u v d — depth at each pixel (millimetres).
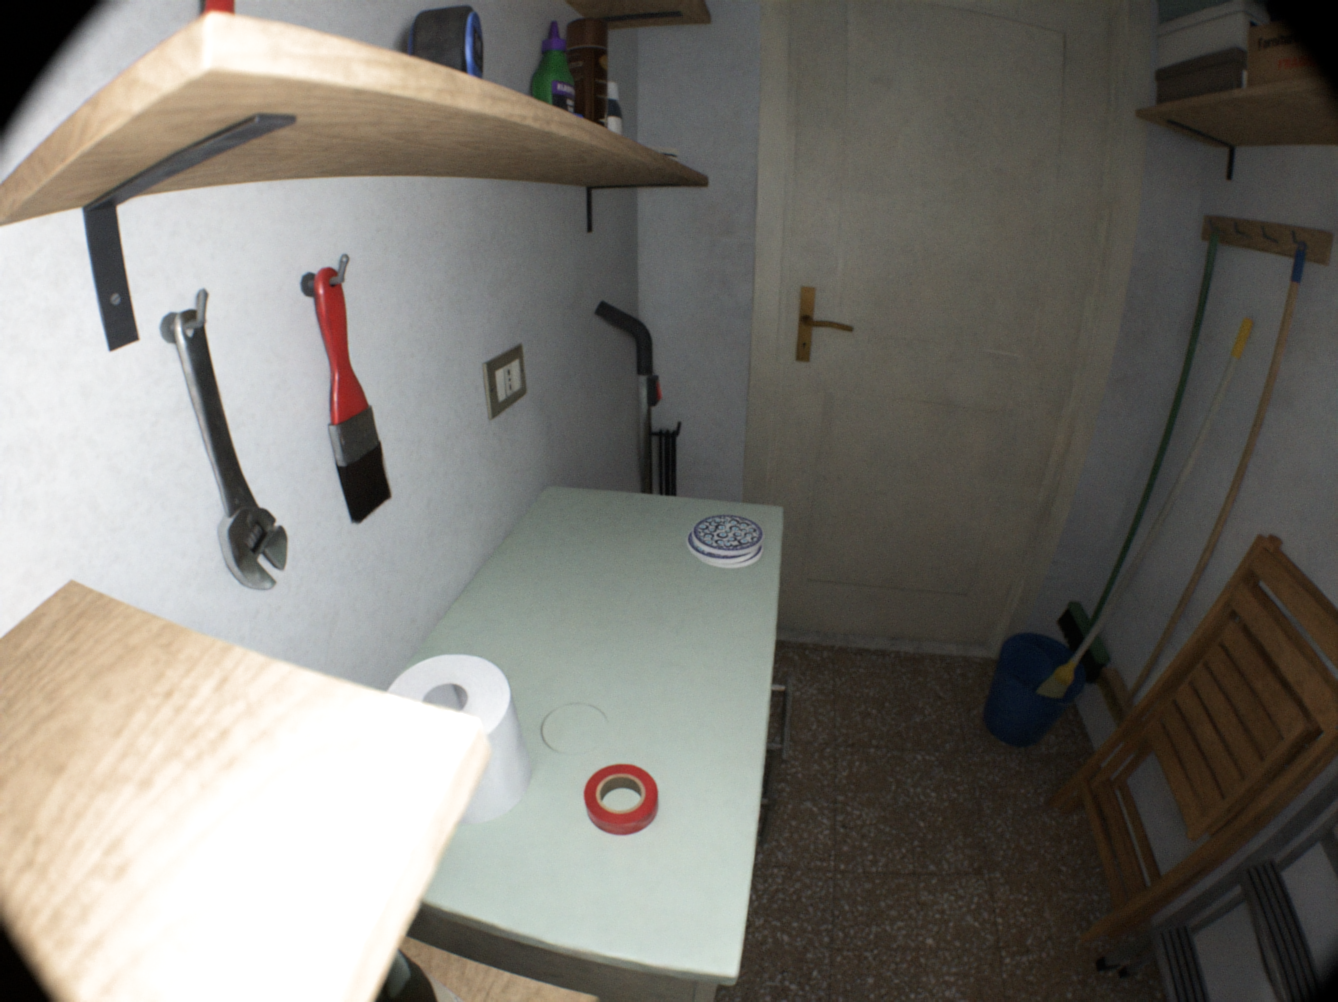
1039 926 973
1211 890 642
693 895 381
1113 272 1114
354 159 309
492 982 351
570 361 1010
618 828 420
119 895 87
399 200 467
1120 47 828
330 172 341
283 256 346
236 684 164
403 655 586
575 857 406
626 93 1059
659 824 437
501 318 729
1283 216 673
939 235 1241
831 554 1770
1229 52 523
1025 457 1487
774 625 663
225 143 162
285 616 403
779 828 1288
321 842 120
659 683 581
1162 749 923
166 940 83
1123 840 975
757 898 1124
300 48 119
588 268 1029
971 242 1230
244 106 134
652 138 1194
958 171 1145
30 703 132
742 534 788
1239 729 726
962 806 1302
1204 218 934
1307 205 595
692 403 1541
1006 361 1365
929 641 1882
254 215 305
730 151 1184
